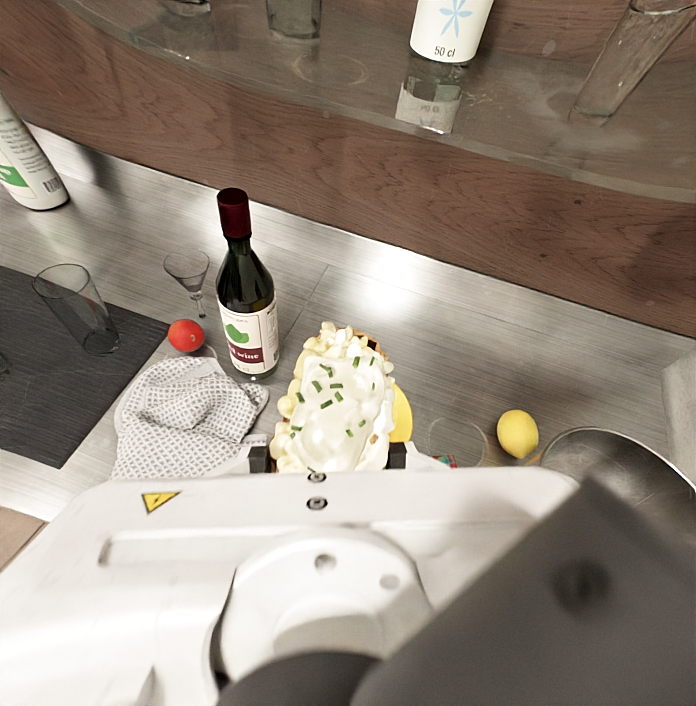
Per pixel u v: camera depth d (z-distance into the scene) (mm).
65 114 793
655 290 646
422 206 673
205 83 642
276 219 799
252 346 582
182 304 741
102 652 106
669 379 754
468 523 141
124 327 694
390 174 650
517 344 765
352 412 207
